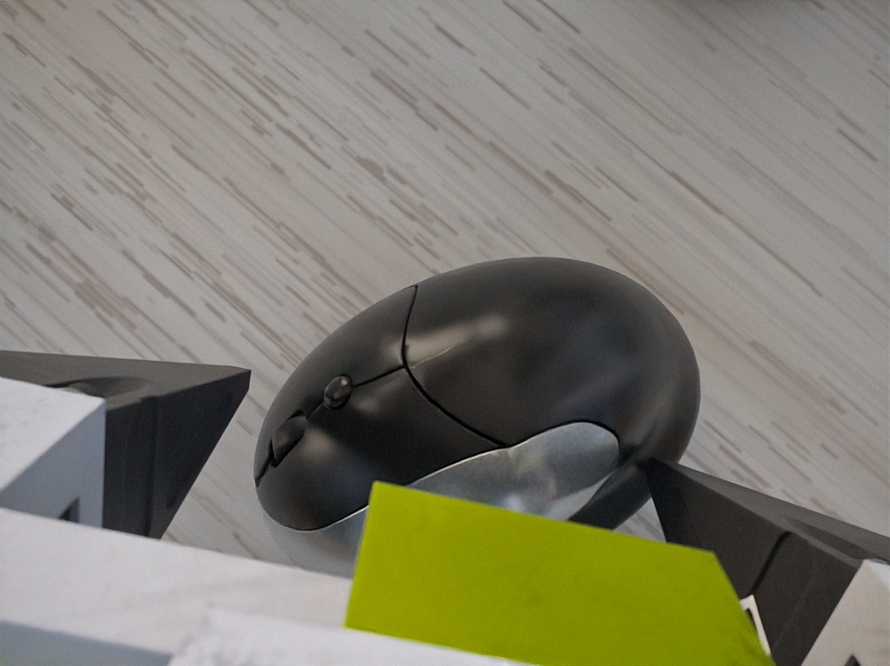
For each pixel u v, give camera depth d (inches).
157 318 6.75
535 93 6.64
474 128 6.66
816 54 6.53
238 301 6.71
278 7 6.79
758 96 6.54
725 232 6.51
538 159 6.62
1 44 6.92
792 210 6.49
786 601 3.47
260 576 2.00
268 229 6.72
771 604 3.59
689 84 6.57
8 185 6.86
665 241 6.54
